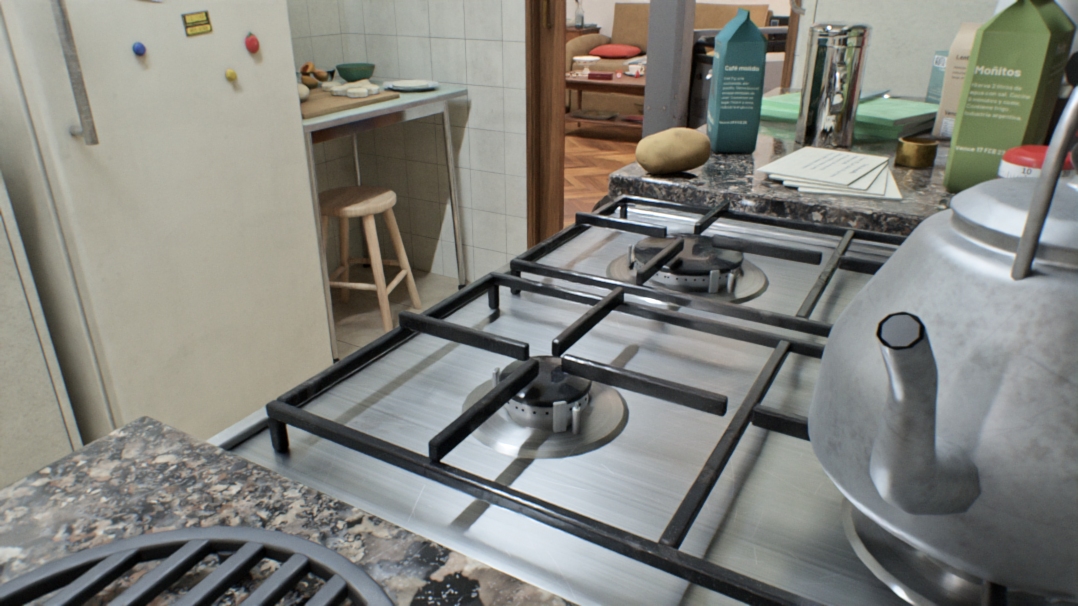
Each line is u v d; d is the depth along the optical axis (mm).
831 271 599
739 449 429
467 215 2794
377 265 2353
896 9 1342
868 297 326
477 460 420
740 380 501
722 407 400
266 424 450
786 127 1106
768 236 765
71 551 302
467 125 2650
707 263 632
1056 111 837
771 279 664
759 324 580
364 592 258
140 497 332
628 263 681
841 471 318
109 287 1489
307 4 2594
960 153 761
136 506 327
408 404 474
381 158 2909
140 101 1467
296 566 270
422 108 2442
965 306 276
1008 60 713
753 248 630
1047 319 258
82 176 1399
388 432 445
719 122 929
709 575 300
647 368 516
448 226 2860
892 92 1392
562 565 346
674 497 390
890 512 296
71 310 1525
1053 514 257
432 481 403
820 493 393
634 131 5591
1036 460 256
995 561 271
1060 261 265
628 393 486
